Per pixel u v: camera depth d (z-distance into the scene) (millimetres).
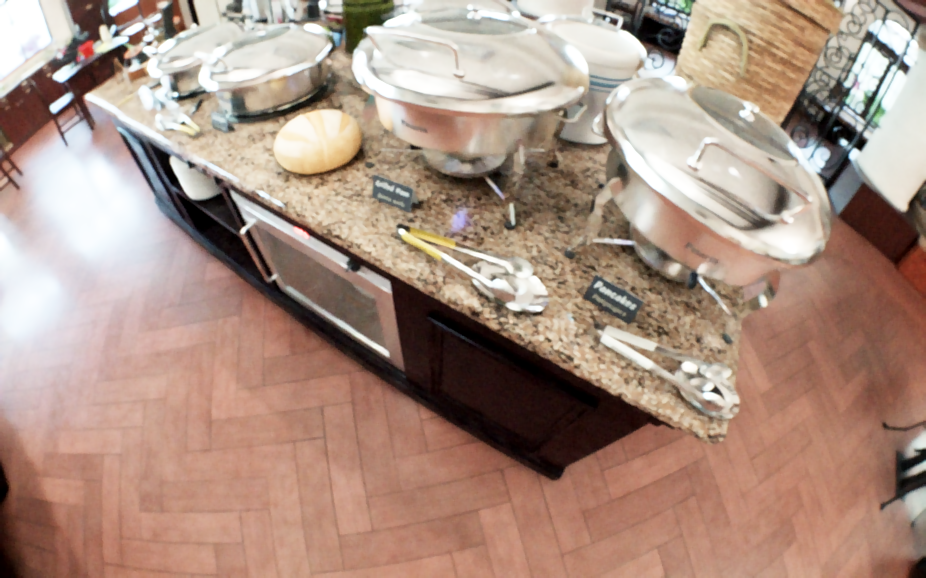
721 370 493
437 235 633
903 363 1442
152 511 1047
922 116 1226
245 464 1218
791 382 1436
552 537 1117
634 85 476
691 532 1084
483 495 1209
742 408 1375
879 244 2124
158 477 1132
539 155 821
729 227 347
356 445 1298
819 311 1706
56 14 2620
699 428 472
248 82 785
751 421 1335
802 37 432
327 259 984
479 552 1090
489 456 1293
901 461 1028
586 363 532
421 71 463
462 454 1295
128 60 2781
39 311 1512
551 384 747
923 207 2690
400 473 1247
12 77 2484
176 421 1280
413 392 1344
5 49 2163
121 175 2262
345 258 913
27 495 907
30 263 1730
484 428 1255
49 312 1516
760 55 517
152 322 1541
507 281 606
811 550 923
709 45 603
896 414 1230
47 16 2497
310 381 1434
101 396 1288
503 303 575
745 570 950
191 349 1477
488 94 457
